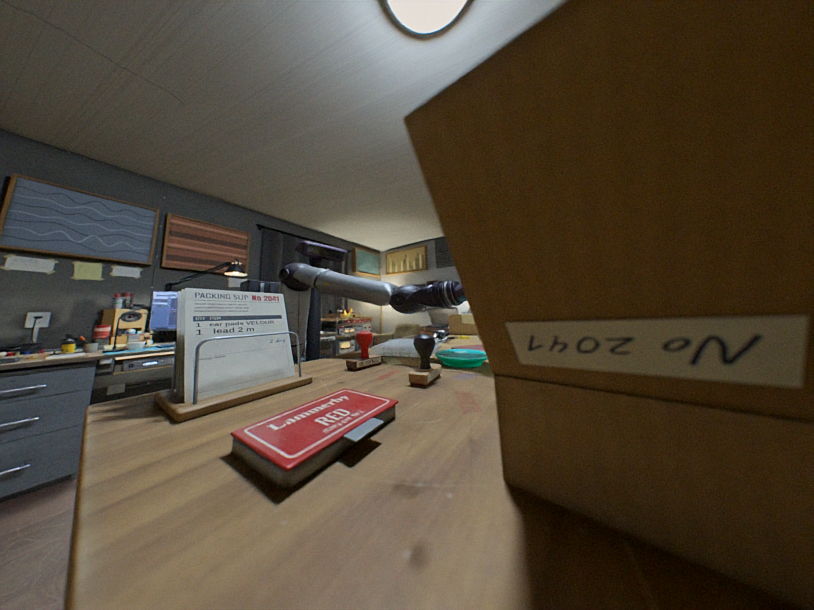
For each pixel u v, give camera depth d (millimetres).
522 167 69
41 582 625
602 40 50
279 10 813
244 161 1600
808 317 55
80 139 1376
